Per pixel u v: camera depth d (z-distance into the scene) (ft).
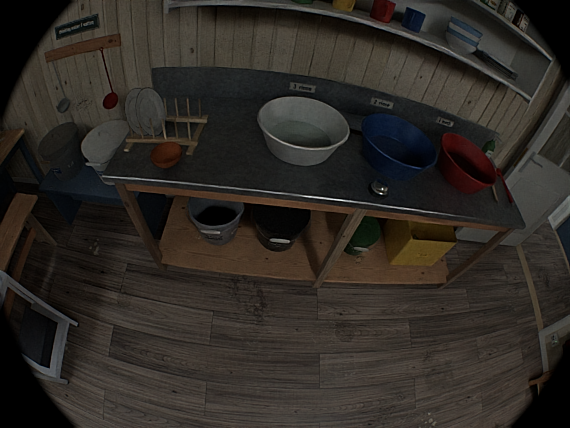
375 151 3.191
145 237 4.013
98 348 3.745
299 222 4.717
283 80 3.817
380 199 3.175
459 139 3.880
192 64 3.568
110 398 3.222
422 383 4.310
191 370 3.999
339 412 3.891
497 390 4.096
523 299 5.780
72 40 2.739
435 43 2.475
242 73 3.708
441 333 5.035
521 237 6.542
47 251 4.557
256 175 3.097
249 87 3.912
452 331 5.078
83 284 4.412
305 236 5.608
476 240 6.737
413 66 3.491
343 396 4.095
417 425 3.720
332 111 3.513
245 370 4.191
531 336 5.016
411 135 3.732
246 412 3.707
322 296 5.292
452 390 4.191
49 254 4.533
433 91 3.797
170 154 3.047
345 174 3.335
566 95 2.695
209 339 4.422
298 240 5.526
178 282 4.966
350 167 3.431
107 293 4.463
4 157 3.157
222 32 3.179
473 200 3.529
